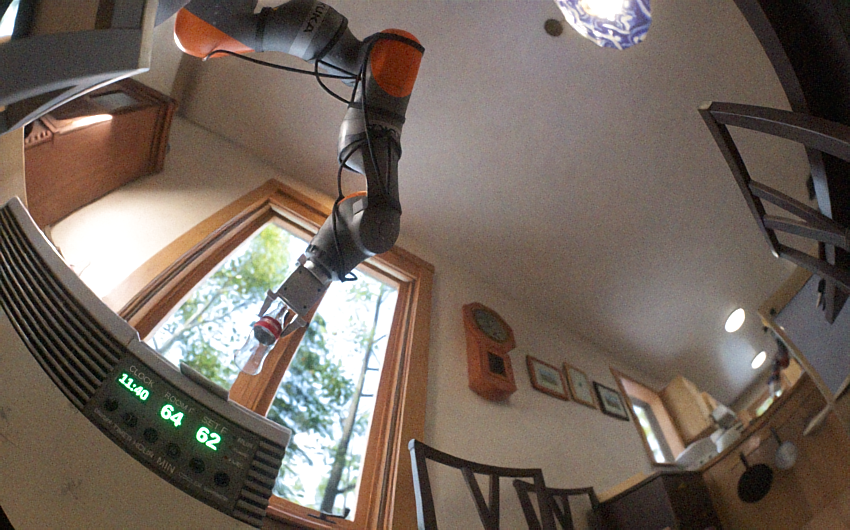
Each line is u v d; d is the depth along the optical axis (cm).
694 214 195.8
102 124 60.4
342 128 58.4
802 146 141.2
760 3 10.3
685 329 256.9
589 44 145.6
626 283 229.9
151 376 26.3
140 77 134.2
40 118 32.6
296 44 47.7
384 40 52.2
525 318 218.6
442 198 201.9
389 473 80.7
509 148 183.9
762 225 38.3
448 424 107.1
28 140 26.7
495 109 172.3
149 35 13.1
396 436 91.8
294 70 46.0
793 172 158.1
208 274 110.5
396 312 165.5
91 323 23.4
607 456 135.5
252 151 185.8
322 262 55.0
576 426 145.3
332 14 46.6
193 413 27.2
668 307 242.3
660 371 288.9
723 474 105.1
